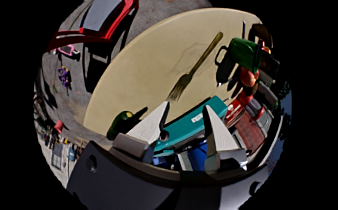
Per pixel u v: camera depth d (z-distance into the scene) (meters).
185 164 1.648
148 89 0.142
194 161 0.183
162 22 0.063
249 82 0.115
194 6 0.234
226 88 0.204
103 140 1.755
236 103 0.282
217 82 0.172
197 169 0.160
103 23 0.170
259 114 0.144
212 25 0.062
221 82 0.170
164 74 0.128
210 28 0.068
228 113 0.301
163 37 0.081
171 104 0.189
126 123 0.134
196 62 0.121
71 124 0.910
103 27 0.207
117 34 0.400
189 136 0.194
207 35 0.080
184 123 0.204
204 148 0.182
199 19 0.056
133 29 0.416
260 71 0.153
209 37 0.083
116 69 0.098
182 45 0.095
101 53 0.469
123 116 0.134
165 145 0.203
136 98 0.150
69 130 1.020
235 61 0.108
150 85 0.137
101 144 1.998
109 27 0.252
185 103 0.200
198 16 0.051
